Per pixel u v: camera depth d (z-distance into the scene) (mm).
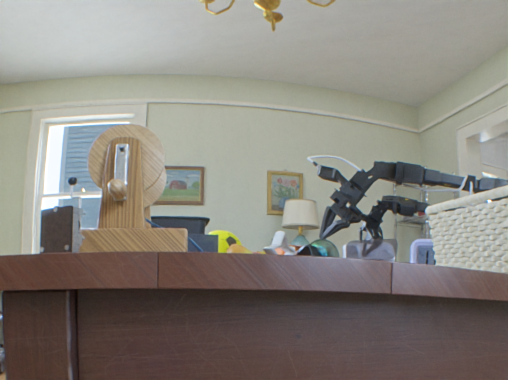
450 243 564
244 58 3011
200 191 3486
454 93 2969
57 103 3199
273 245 1082
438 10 2098
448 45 2435
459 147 3014
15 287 286
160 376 384
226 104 3392
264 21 2424
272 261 306
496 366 430
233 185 3532
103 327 371
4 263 283
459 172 3066
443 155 3297
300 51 2830
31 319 340
